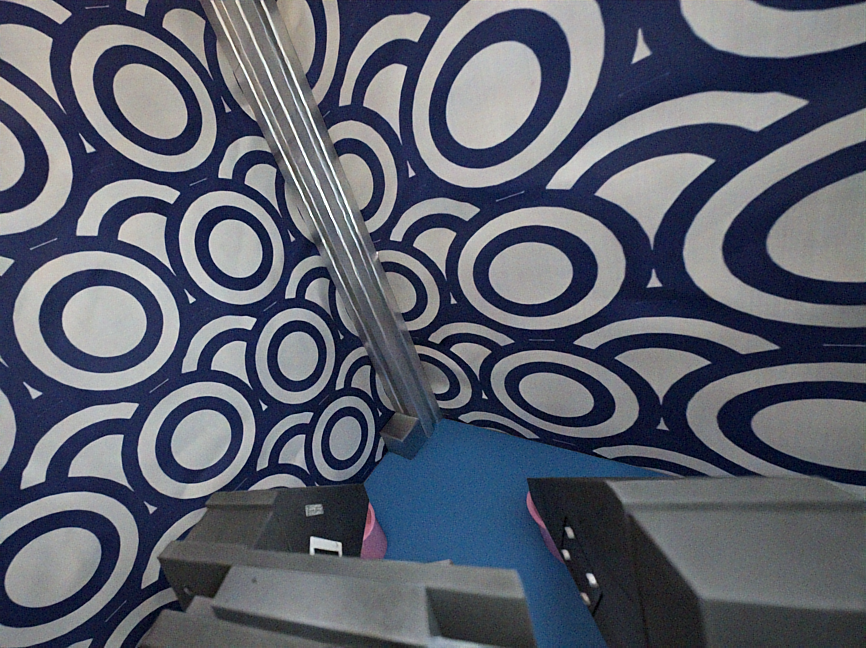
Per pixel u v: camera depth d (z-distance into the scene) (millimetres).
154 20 223
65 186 197
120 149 213
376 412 375
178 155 235
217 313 257
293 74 246
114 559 219
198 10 240
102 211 208
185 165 238
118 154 213
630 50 138
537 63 160
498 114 182
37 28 187
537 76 162
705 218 150
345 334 341
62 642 203
